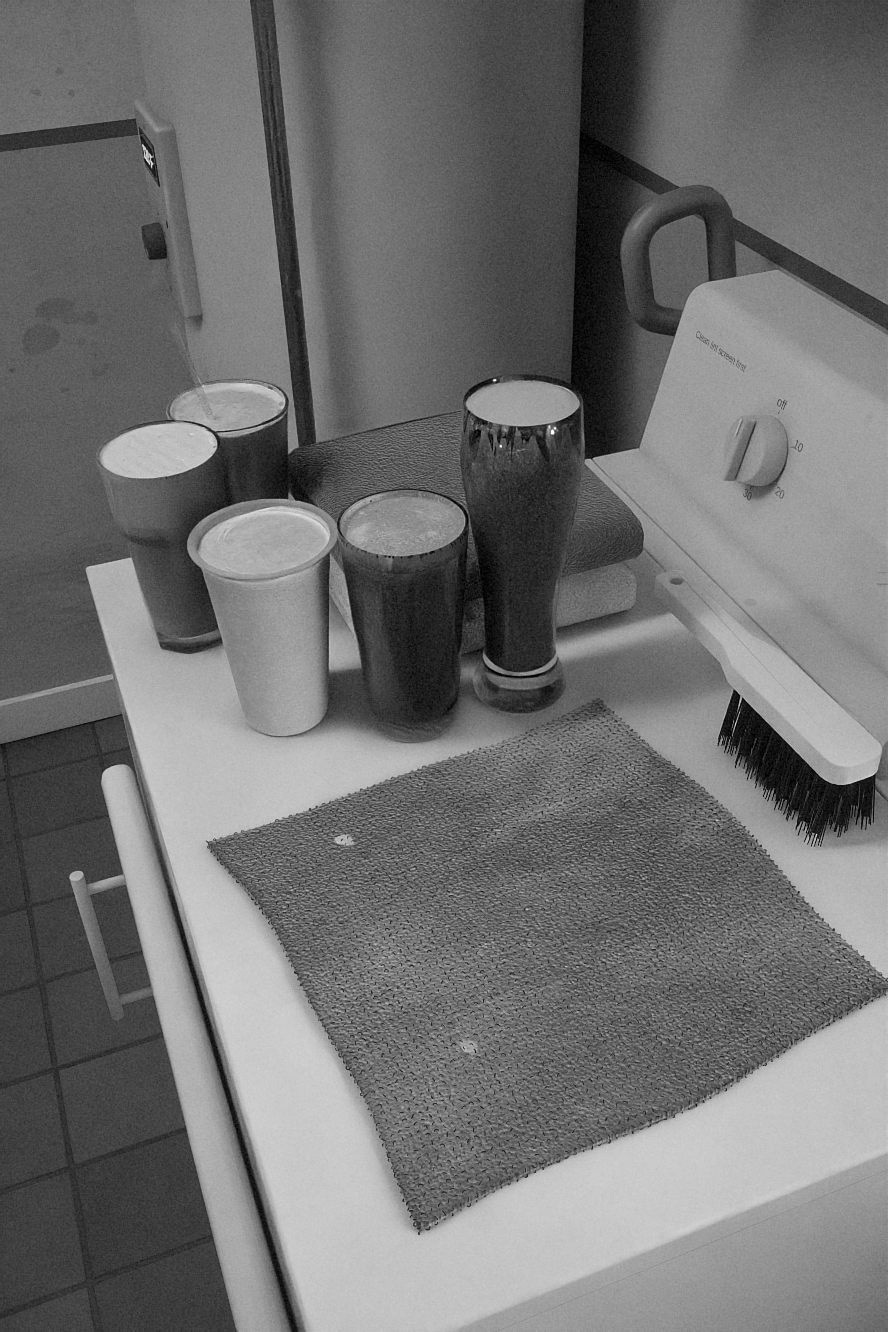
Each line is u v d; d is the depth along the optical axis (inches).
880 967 27.37
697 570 39.76
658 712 34.33
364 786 32.31
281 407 36.93
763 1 49.17
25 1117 65.97
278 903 29.00
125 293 75.33
